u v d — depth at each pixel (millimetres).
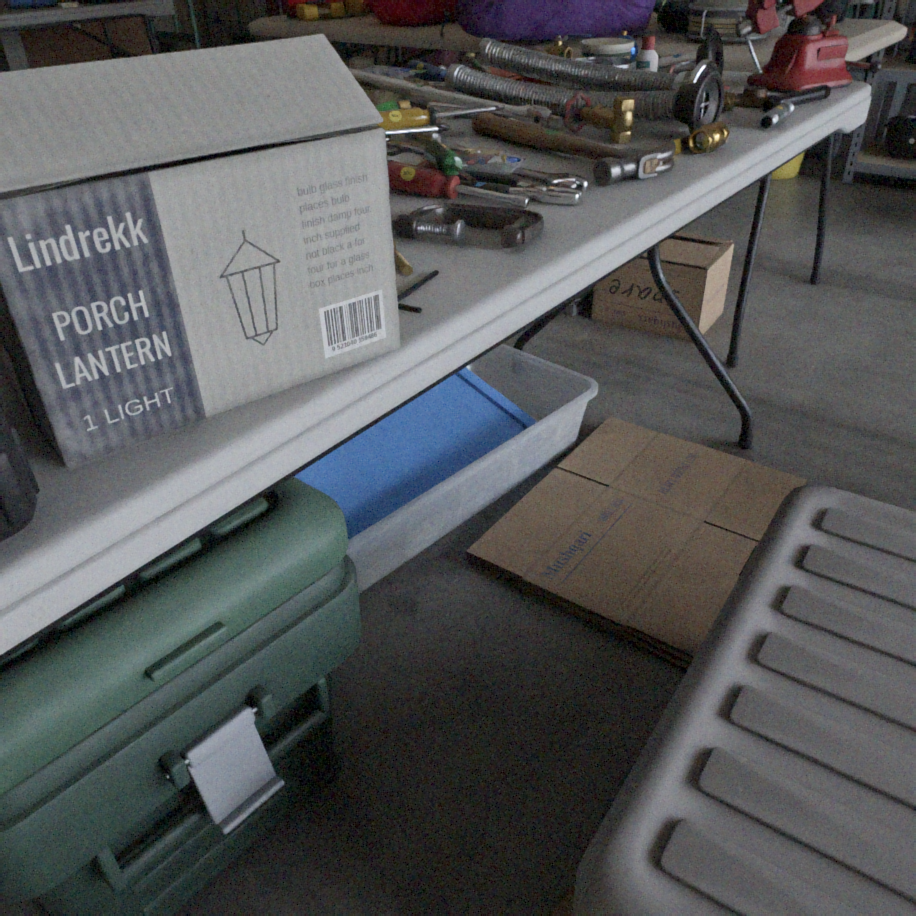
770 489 1592
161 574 788
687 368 2079
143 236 414
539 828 1041
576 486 1616
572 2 1840
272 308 480
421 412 1673
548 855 1010
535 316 685
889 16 3059
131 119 408
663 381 2024
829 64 1313
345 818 1059
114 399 443
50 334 407
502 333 650
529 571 1411
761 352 2143
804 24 1279
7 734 645
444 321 597
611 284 2251
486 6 1869
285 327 492
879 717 728
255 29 2523
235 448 464
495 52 1281
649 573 1398
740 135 1065
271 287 474
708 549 1447
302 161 452
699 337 1686
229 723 803
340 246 491
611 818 655
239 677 806
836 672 765
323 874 997
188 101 426
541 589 1380
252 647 817
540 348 2196
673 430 1832
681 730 717
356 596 922
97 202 394
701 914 589
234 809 832
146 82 423
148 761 752
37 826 680
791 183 3455
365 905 965
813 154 3834
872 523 948
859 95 1297
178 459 450
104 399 439
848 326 2263
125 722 725
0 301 396
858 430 1812
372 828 1046
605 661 1270
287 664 857
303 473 1496
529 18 1868
